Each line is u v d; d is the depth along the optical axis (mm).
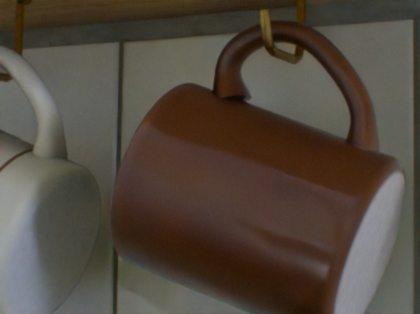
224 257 365
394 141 455
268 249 356
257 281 362
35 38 547
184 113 383
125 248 391
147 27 520
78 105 524
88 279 512
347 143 376
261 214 357
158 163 374
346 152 368
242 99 408
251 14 497
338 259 347
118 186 379
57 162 428
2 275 406
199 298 486
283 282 357
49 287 441
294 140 372
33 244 418
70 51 529
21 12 473
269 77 482
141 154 377
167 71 505
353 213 348
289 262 353
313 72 473
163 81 505
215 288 378
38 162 424
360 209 350
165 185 372
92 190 447
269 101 481
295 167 361
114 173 513
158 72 507
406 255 448
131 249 389
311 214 352
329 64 381
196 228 367
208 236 366
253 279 363
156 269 392
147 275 499
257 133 374
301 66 476
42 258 428
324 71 471
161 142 376
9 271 408
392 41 459
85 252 460
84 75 524
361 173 358
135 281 501
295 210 354
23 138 536
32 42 548
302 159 364
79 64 526
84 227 452
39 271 429
